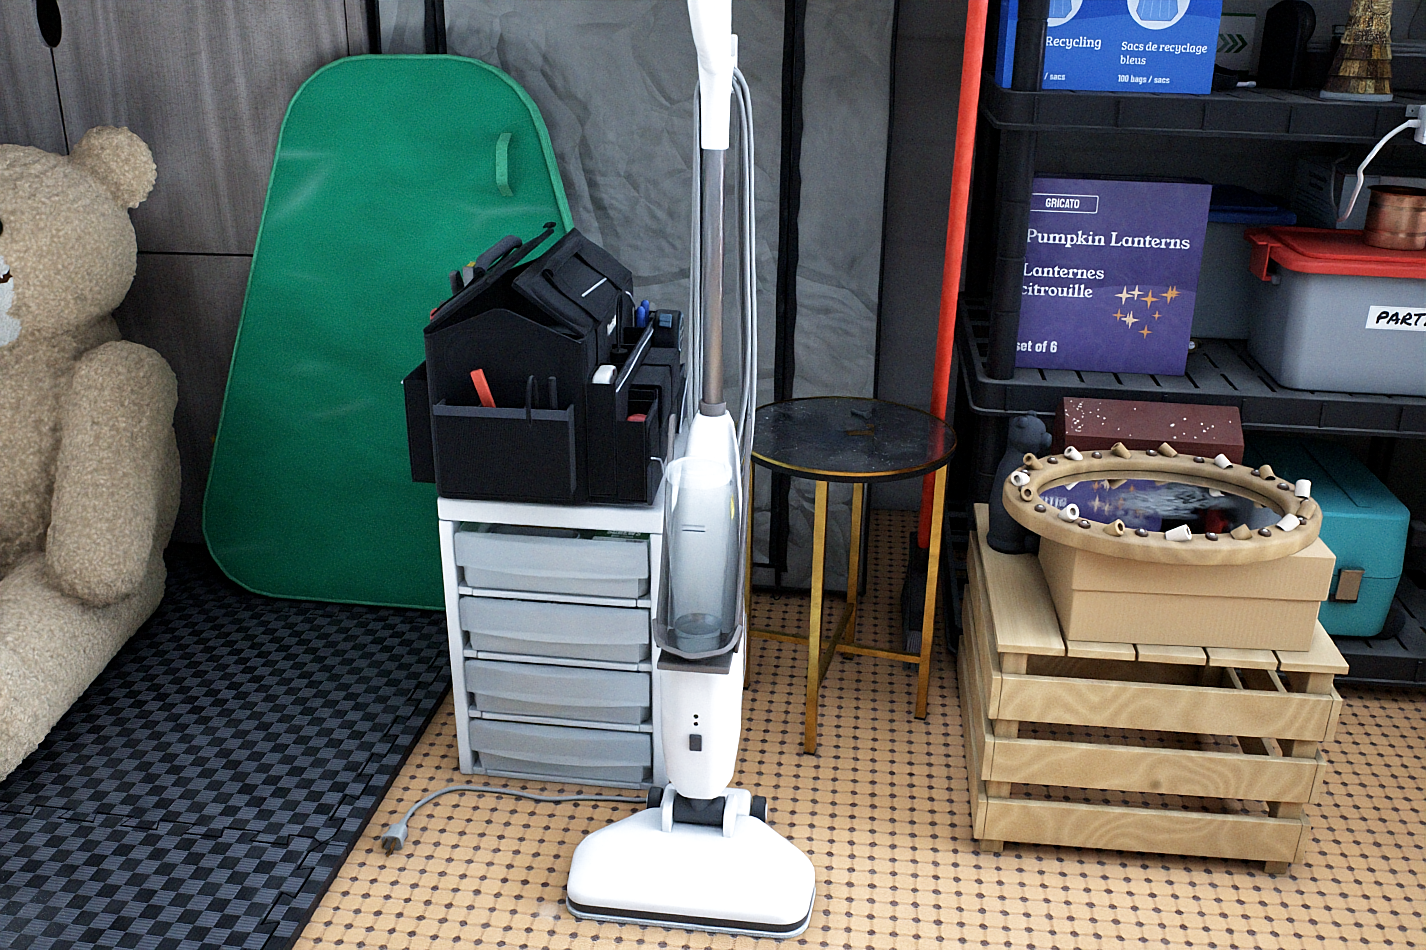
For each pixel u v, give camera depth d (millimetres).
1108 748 1532
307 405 2132
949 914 1515
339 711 1895
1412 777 1778
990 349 1857
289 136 2018
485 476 1531
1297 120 1654
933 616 1853
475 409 1498
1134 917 1508
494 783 1759
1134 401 1749
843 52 1931
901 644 2145
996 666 1537
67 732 1826
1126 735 1884
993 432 1894
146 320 2239
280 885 1523
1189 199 1792
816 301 2082
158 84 2071
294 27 2005
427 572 2181
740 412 1532
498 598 1791
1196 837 1562
